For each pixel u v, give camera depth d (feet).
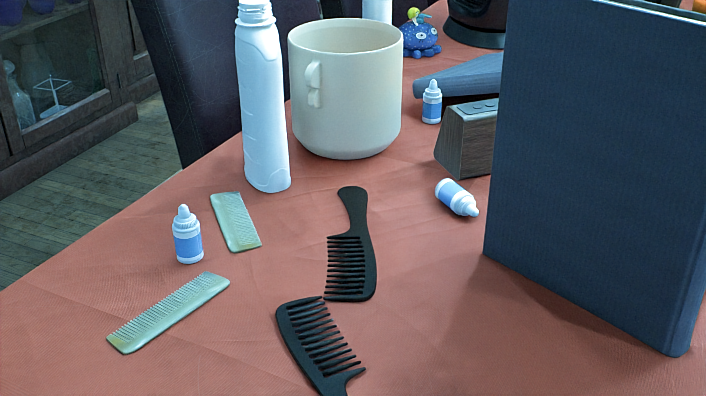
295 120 3.032
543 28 1.935
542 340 2.056
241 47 2.566
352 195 2.752
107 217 7.340
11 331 2.086
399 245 2.483
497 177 2.258
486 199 2.757
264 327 2.109
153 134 9.087
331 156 3.014
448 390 1.887
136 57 9.812
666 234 1.864
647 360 1.981
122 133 9.117
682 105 1.709
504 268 2.363
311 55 2.783
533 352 2.012
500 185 2.260
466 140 2.786
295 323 2.099
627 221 1.945
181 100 3.417
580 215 2.062
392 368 1.959
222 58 3.513
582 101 1.923
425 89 3.329
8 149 7.656
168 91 3.428
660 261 1.906
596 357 1.993
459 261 2.399
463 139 2.778
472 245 2.482
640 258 1.953
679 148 1.753
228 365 1.971
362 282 2.288
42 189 7.855
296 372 1.947
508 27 2.021
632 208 1.918
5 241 6.956
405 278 2.317
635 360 1.982
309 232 2.557
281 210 2.690
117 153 8.620
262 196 2.782
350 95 2.829
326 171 2.960
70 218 7.325
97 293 2.252
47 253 6.776
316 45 3.166
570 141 1.999
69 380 1.915
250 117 2.687
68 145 8.398
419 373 1.942
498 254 2.378
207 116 3.461
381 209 2.694
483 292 2.252
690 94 1.685
